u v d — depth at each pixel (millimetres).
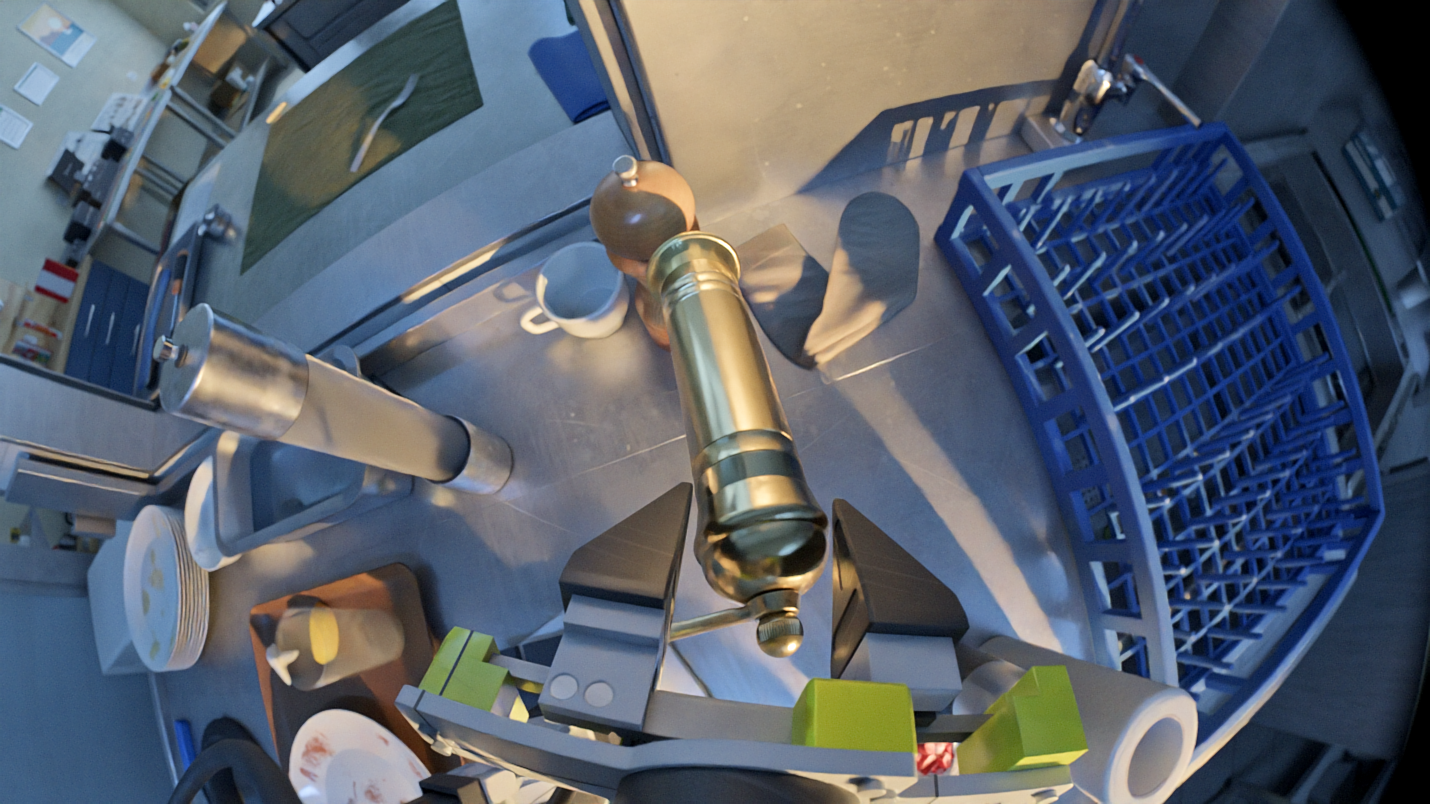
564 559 421
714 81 284
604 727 95
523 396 466
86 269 1395
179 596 502
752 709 94
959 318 352
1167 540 231
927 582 104
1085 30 203
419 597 435
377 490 430
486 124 534
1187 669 203
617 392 437
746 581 138
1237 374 217
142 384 673
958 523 325
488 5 624
